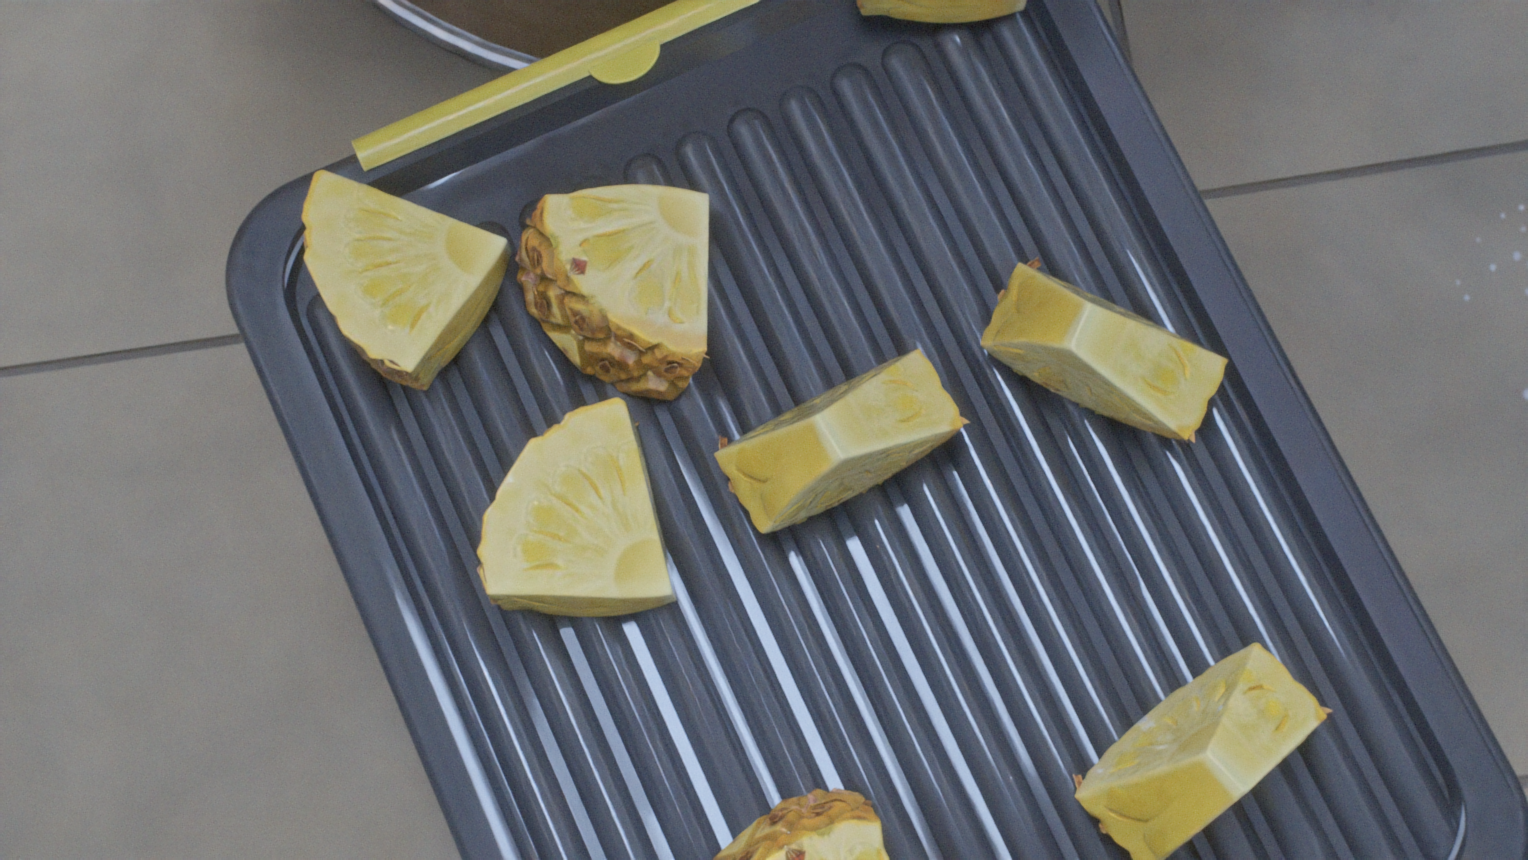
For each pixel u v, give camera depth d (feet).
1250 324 3.131
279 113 4.353
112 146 4.345
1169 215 3.171
